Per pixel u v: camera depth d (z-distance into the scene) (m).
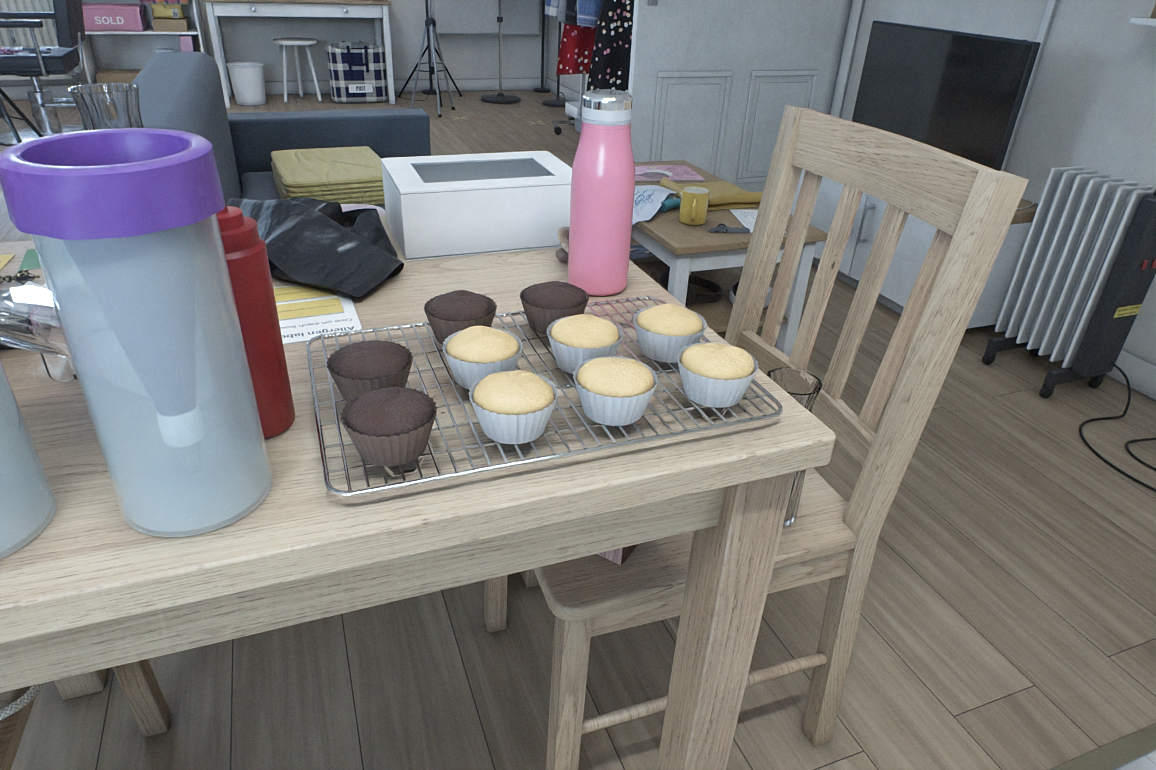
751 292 1.180
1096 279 2.117
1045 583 1.550
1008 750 1.212
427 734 1.196
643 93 3.016
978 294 0.818
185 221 0.407
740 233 2.139
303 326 0.769
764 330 1.184
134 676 1.105
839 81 3.309
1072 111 2.370
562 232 0.932
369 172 2.177
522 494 0.548
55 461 0.559
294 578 0.502
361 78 5.828
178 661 1.296
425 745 1.179
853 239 2.835
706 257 2.100
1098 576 1.575
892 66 2.744
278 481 0.549
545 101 6.192
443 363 0.679
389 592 0.590
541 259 0.968
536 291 0.732
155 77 1.790
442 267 0.930
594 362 0.608
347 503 0.531
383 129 2.572
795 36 3.159
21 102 5.450
